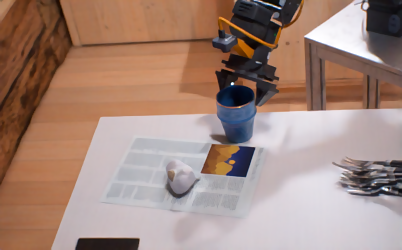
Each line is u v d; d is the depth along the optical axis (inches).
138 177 54.83
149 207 51.98
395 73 66.58
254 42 53.75
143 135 59.07
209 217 50.38
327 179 51.89
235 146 56.28
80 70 136.41
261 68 53.66
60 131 121.30
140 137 58.86
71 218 52.19
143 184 54.10
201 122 59.44
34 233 102.15
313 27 108.07
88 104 126.74
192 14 135.45
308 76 75.61
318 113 58.31
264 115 59.06
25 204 107.44
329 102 117.77
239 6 52.66
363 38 70.90
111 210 52.30
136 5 135.66
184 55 135.75
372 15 70.52
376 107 88.19
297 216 49.32
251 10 51.87
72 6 137.58
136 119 61.01
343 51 69.75
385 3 68.62
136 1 135.07
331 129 56.43
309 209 49.70
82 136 119.32
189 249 48.19
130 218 51.36
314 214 49.25
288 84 115.71
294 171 53.06
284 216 49.48
